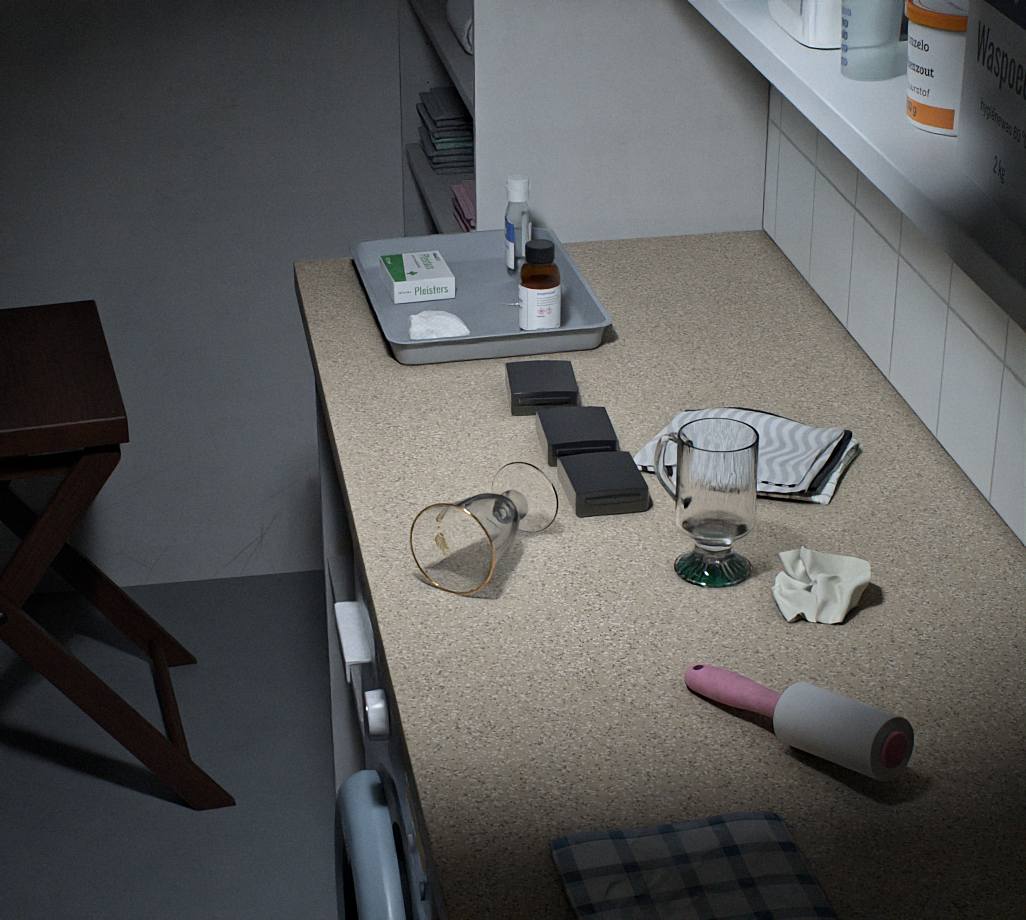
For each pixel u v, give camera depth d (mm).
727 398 2342
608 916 1530
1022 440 2011
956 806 1656
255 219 3604
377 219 3635
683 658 1858
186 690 3553
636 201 2801
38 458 3005
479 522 1924
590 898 1551
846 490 2139
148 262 3611
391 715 2012
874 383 2370
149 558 3855
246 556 3881
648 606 1940
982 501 2112
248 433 3775
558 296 2473
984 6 1578
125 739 3161
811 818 1645
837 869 1588
